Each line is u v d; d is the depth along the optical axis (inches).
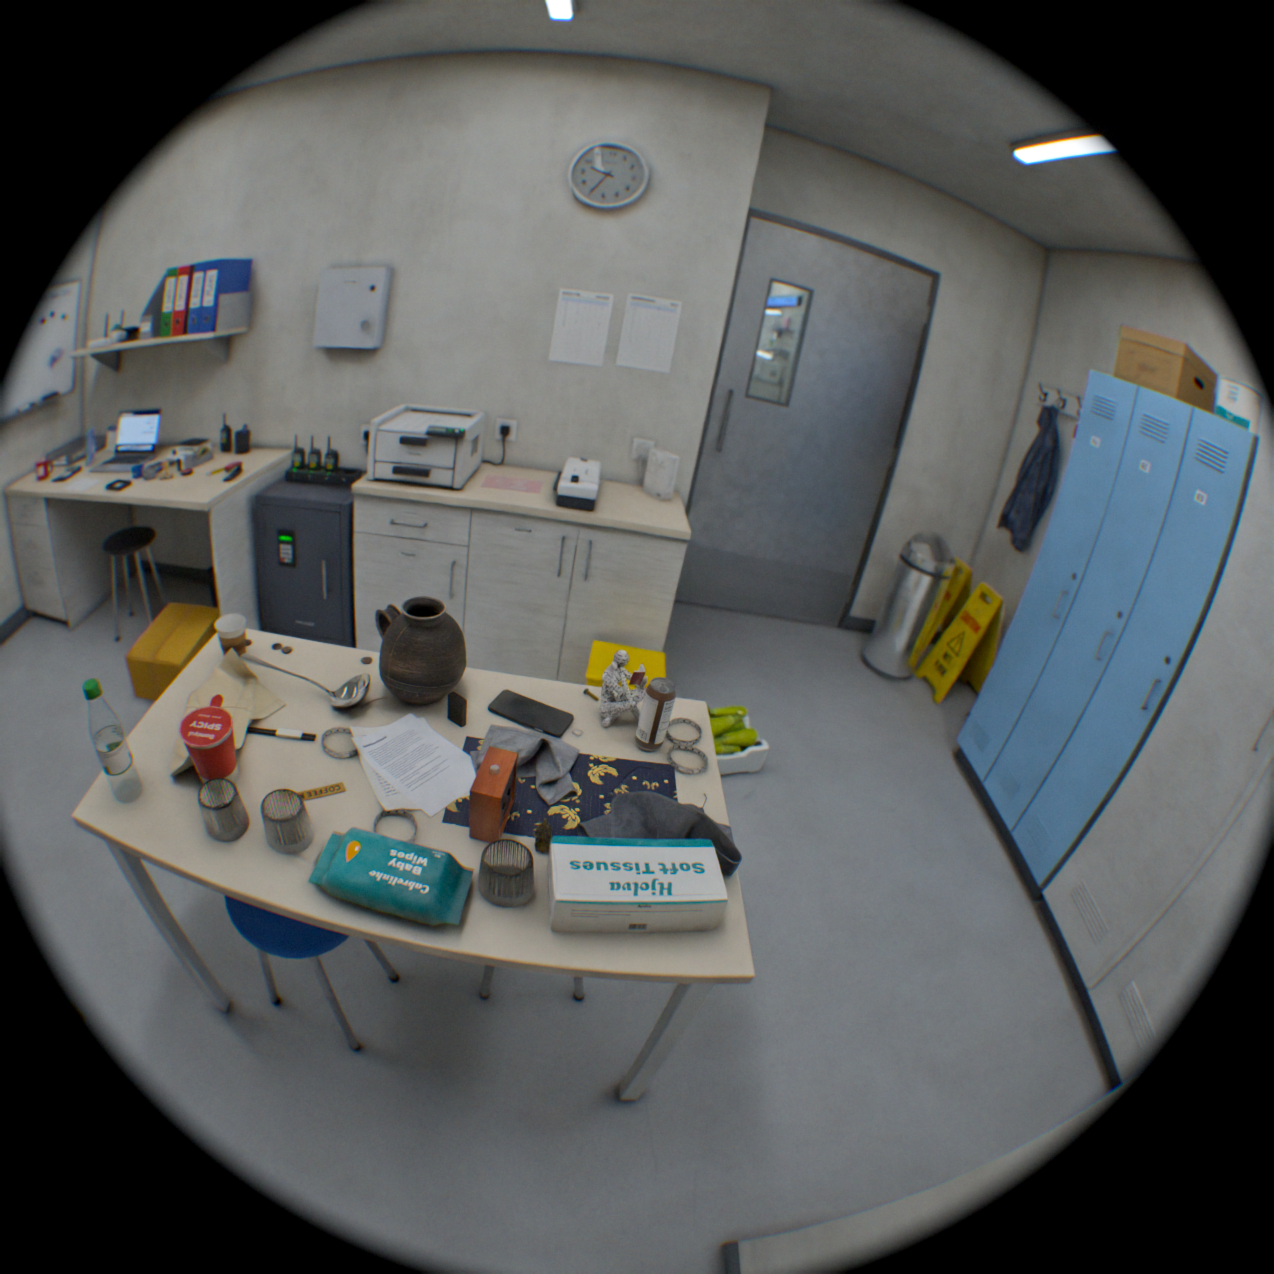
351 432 92.41
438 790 36.74
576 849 31.50
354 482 87.30
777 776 88.22
